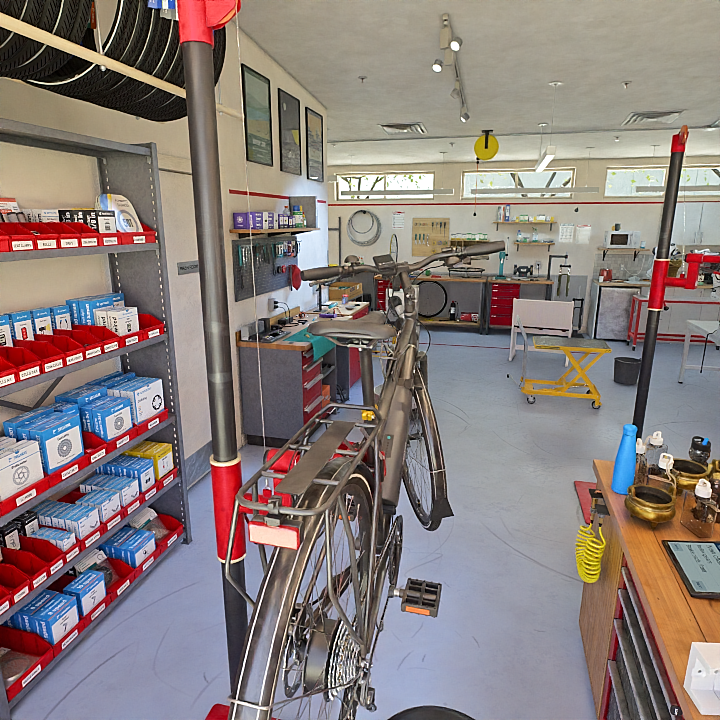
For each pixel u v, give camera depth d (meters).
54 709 2.034
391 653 2.299
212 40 1.147
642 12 3.566
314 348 4.227
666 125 6.298
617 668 1.740
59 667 2.226
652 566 1.519
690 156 7.924
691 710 1.072
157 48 1.869
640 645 1.476
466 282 9.234
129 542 2.684
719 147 7.338
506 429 4.778
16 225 1.936
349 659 0.947
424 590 1.253
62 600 2.237
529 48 4.189
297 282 5.130
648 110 5.728
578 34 3.920
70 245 2.098
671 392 5.818
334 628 0.951
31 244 1.925
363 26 3.869
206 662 2.251
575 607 2.574
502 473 3.943
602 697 1.879
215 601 2.613
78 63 2.245
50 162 2.387
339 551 3.010
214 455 1.378
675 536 1.664
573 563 2.906
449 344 8.080
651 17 3.633
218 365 1.307
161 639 2.375
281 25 3.883
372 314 1.164
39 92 2.307
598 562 1.906
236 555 1.441
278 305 4.998
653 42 4.028
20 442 2.005
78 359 2.177
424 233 9.201
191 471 3.708
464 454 4.265
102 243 2.268
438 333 8.874
